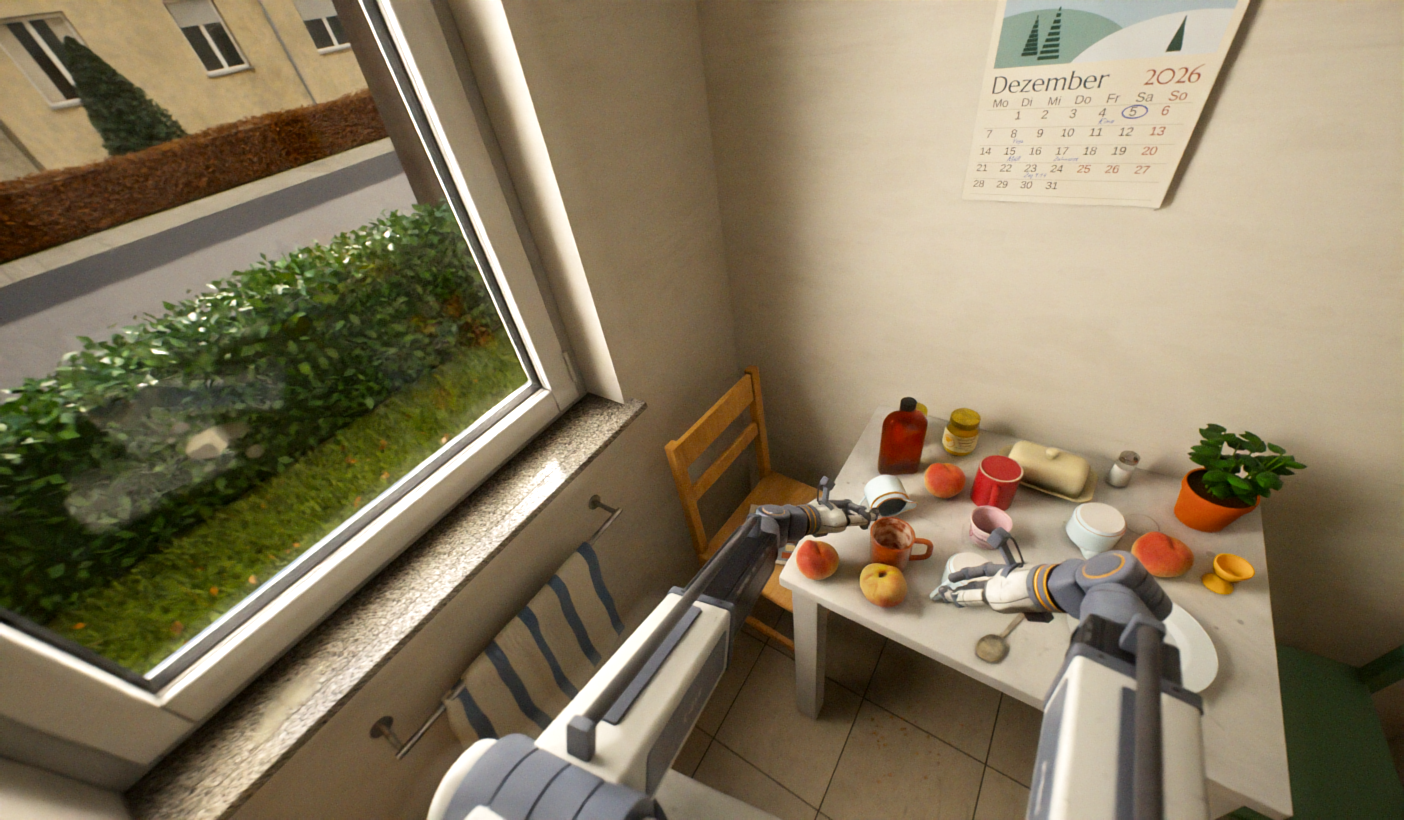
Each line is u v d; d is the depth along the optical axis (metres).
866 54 0.945
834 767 1.428
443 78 0.791
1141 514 1.040
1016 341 1.111
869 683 1.575
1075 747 0.383
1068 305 1.012
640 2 0.937
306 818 0.839
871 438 1.319
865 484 1.210
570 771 0.390
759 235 1.307
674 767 1.490
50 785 0.640
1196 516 0.976
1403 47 0.633
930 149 0.981
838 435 1.586
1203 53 0.714
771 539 0.824
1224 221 0.816
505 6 0.742
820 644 1.240
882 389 1.387
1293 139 0.725
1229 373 0.934
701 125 1.174
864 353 1.348
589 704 0.462
